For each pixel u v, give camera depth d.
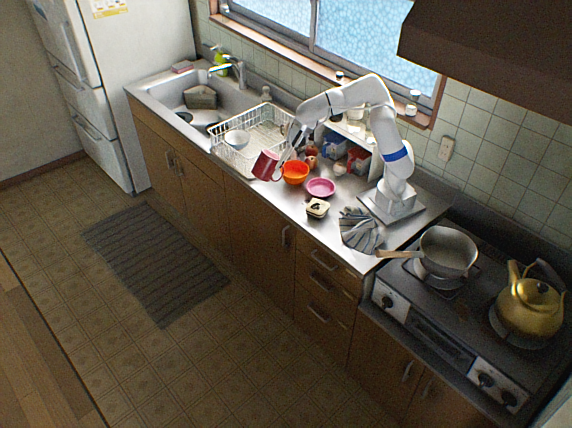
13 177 3.109
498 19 0.859
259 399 2.078
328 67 2.104
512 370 1.337
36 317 2.388
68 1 2.189
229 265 2.640
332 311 1.905
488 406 1.442
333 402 2.070
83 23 2.291
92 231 2.818
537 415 1.351
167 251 2.708
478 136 1.632
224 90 2.619
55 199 3.042
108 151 2.832
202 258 2.663
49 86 2.966
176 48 2.687
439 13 0.924
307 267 1.893
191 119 2.616
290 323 2.362
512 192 1.635
